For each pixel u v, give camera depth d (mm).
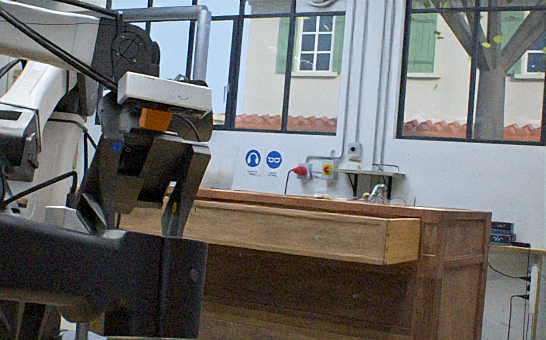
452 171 4961
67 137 1151
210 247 2600
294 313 2435
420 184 5058
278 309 2463
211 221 2294
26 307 912
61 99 1160
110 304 669
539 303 4409
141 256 708
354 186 5274
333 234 2104
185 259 735
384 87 5219
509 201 4776
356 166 5135
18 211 926
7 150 923
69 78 1114
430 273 2234
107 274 663
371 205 2335
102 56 846
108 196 767
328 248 2110
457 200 4934
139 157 815
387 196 5156
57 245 609
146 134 797
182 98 781
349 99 5337
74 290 623
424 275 2242
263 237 2208
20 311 857
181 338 721
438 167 5007
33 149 952
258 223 2218
